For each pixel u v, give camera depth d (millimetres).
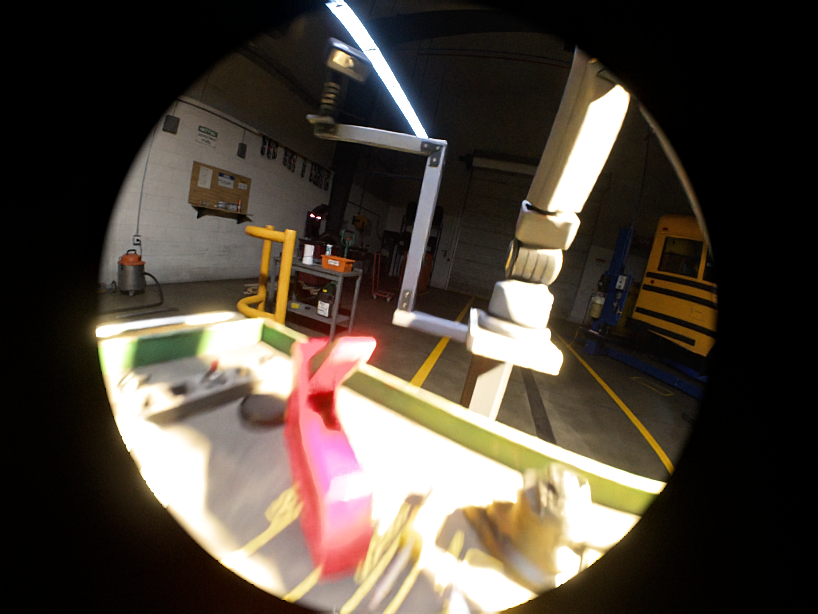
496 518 246
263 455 298
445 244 9957
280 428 350
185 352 448
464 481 328
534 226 419
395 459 343
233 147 3985
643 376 4111
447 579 205
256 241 5014
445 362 3024
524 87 8089
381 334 3502
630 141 7679
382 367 2560
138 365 377
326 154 6381
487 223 9348
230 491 241
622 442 2012
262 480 265
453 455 372
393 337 3486
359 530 185
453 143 9484
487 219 9329
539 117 8491
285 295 2074
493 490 320
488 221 9328
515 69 7242
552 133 344
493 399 625
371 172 6799
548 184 369
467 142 9340
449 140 9513
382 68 4864
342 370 249
